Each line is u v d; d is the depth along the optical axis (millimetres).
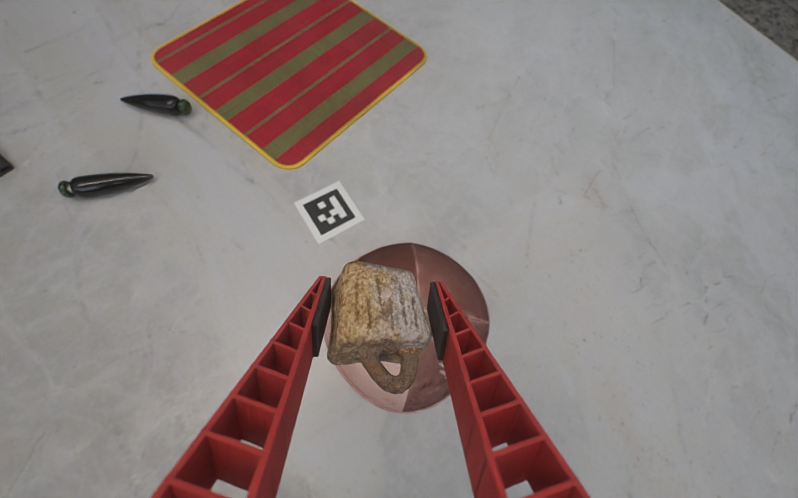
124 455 274
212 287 330
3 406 278
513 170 418
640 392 333
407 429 301
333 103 425
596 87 488
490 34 508
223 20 460
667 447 317
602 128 459
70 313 309
